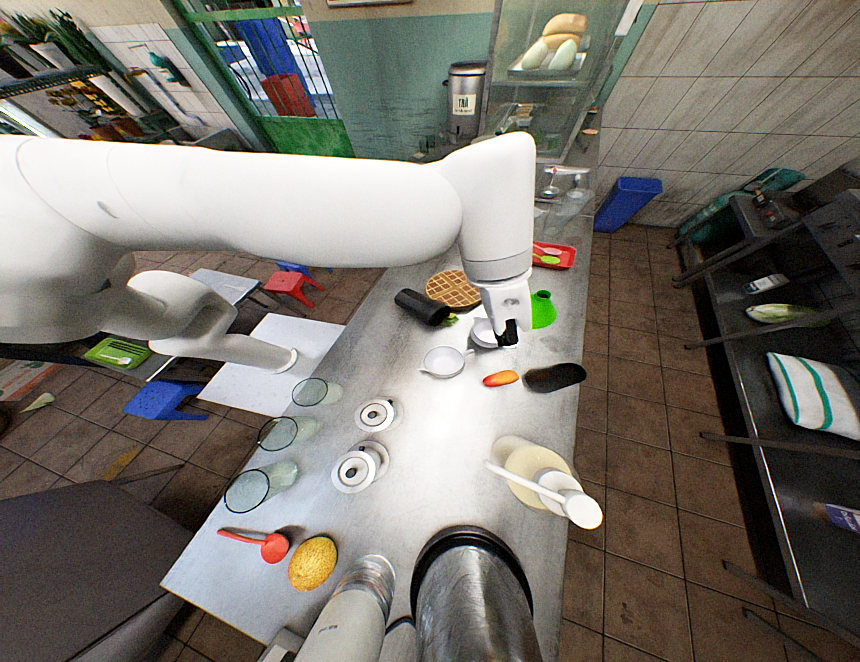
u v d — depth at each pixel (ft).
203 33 5.460
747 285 4.310
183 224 0.479
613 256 5.953
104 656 1.844
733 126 4.309
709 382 4.116
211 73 5.814
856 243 2.769
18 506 2.254
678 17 3.409
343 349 1.843
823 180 3.581
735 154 4.670
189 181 0.410
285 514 1.288
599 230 6.445
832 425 2.850
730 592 2.769
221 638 2.767
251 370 2.231
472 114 4.599
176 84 6.278
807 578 2.356
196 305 1.278
